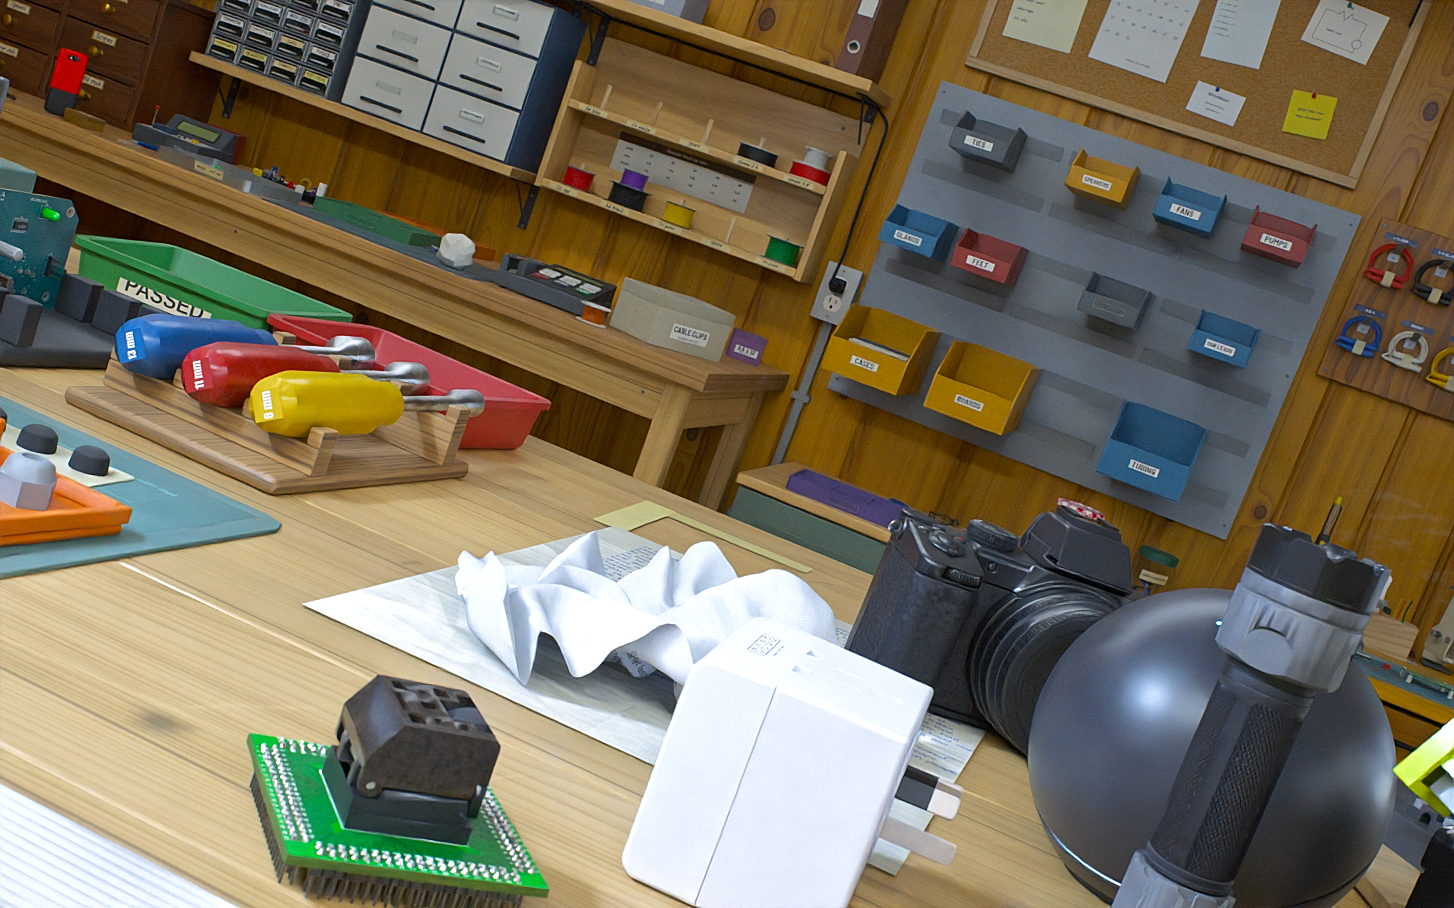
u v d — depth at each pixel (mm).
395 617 560
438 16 3260
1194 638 511
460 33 3253
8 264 778
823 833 408
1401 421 2939
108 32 3379
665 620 532
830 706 406
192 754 404
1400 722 2399
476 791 377
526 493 831
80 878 324
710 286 3299
